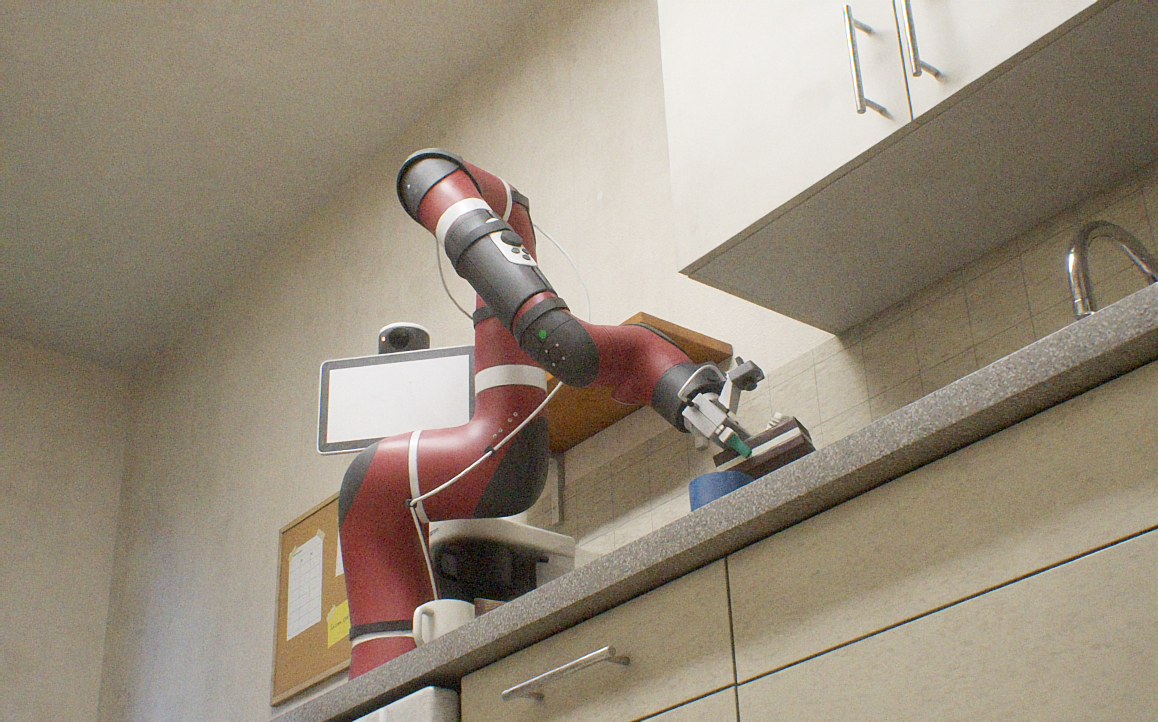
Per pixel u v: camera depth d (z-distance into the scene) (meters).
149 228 4.286
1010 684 1.440
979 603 1.491
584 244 3.205
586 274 3.171
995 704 1.447
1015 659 1.443
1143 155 2.160
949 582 1.525
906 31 2.063
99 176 4.074
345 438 2.560
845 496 1.660
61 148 3.966
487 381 2.432
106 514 4.730
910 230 2.300
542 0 3.561
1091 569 1.407
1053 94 2.037
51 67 3.698
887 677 1.553
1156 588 1.352
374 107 3.871
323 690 3.536
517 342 2.242
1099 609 1.389
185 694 4.072
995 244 2.341
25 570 4.512
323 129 3.938
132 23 3.578
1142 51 1.969
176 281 4.521
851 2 2.233
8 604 4.444
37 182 4.086
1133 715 1.337
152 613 4.366
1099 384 1.460
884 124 2.114
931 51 2.082
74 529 4.650
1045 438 1.483
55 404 4.768
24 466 4.631
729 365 2.756
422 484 2.380
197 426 4.469
